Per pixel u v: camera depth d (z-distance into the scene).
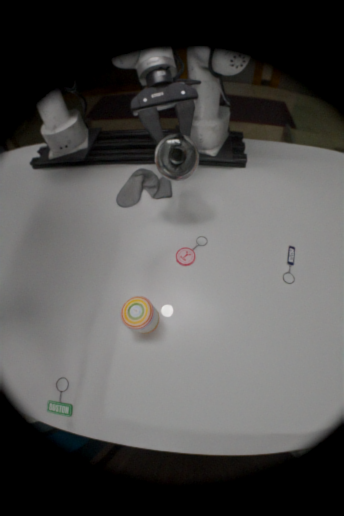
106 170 0.558
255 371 0.332
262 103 2.207
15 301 0.393
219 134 0.494
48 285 0.408
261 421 0.297
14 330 0.366
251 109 2.125
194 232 0.457
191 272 0.414
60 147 0.523
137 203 0.499
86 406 0.311
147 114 0.340
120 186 0.527
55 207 0.504
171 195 0.496
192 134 0.486
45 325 0.372
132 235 0.457
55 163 0.568
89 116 2.157
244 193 0.506
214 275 0.411
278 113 2.099
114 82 2.304
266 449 0.276
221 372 0.333
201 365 0.339
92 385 0.326
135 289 0.401
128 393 0.321
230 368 0.336
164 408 0.311
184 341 0.357
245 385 0.323
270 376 0.327
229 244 0.442
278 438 0.283
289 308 0.377
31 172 0.578
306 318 0.368
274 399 0.311
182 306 0.384
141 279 0.410
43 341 0.358
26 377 0.328
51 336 0.362
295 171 0.544
